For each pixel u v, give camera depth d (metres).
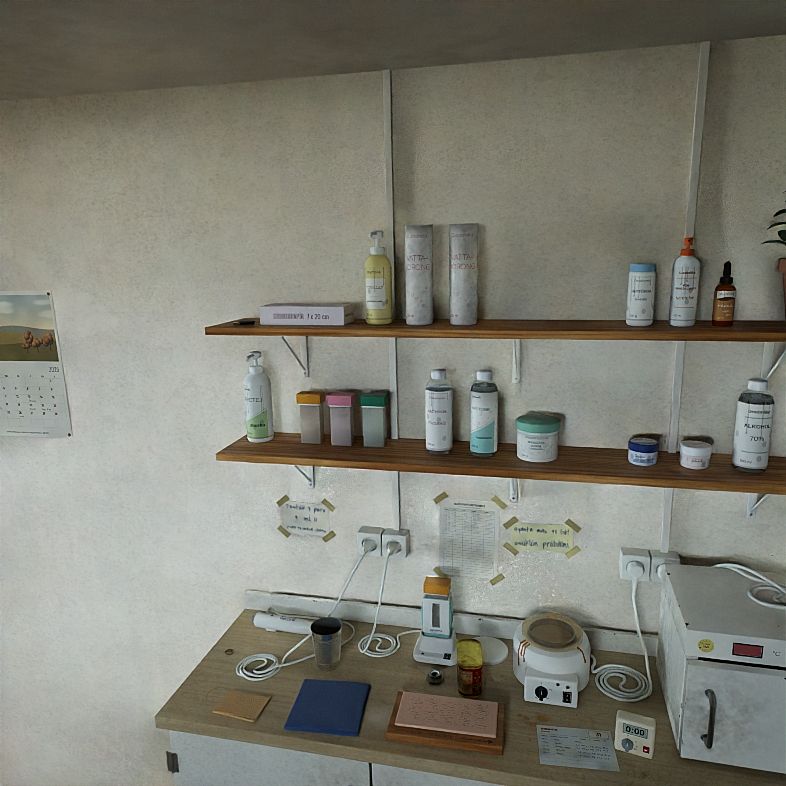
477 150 1.449
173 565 1.893
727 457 1.445
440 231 1.507
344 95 1.488
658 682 1.490
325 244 1.576
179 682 1.985
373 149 1.500
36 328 1.817
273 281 1.628
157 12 1.079
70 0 1.024
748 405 1.318
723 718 1.221
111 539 1.923
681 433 1.485
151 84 1.544
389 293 1.451
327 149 1.524
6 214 1.758
